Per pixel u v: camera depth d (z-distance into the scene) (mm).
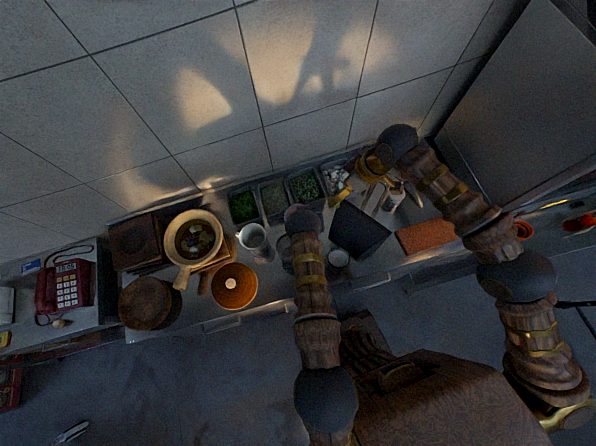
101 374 1761
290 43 561
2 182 714
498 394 466
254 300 894
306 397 330
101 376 1757
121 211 974
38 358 1663
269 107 705
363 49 619
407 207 923
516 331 437
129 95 576
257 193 1022
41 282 968
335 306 1694
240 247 961
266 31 527
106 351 1806
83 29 455
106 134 652
